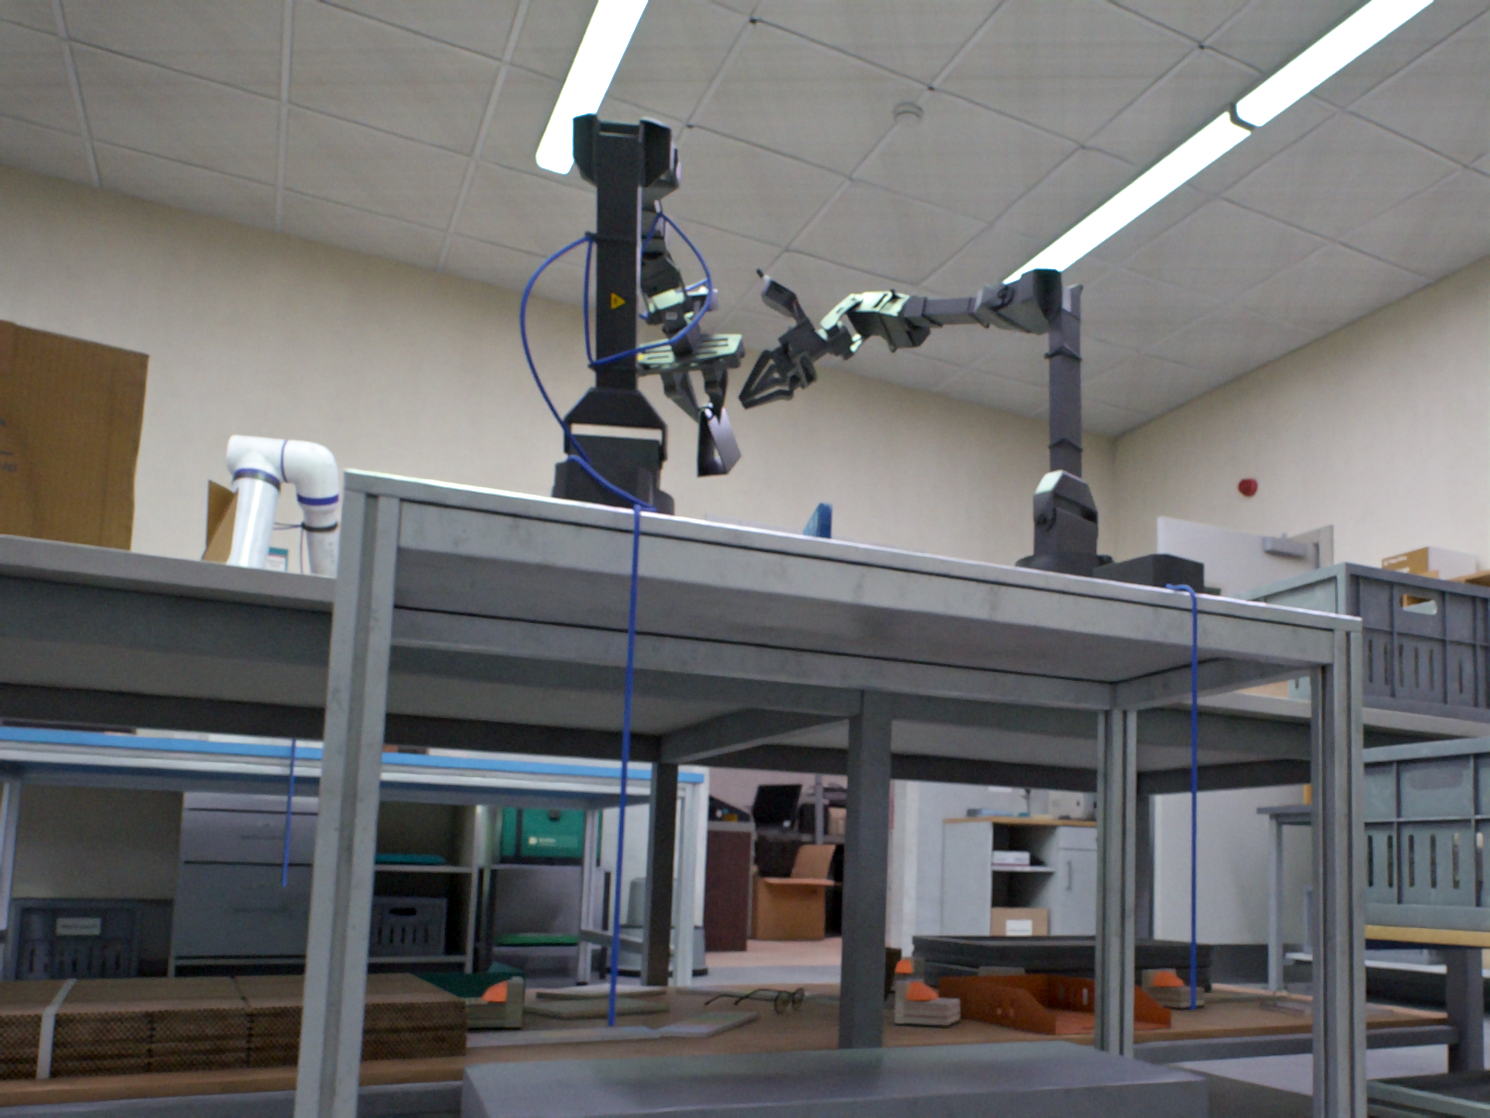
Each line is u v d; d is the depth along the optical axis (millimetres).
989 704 1888
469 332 5457
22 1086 1319
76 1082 1350
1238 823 5417
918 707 1826
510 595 1277
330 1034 899
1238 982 5345
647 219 1376
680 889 3699
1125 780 1735
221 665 1859
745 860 7100
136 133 4433
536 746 2548
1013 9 3686
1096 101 4111
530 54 3946
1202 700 2016
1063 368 1489
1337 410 5726
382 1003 1557
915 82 4033
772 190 4698
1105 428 7083
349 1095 895
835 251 5149
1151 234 4947
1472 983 2381
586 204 4831
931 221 4892
